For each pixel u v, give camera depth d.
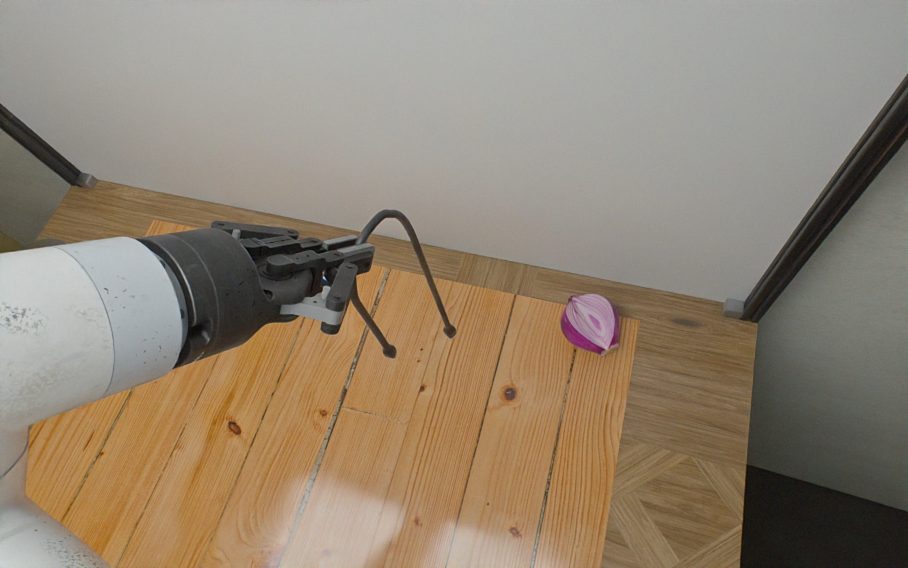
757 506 1.523
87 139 0.920
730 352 0.786
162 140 0.857
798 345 0.932
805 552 1.473
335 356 0.849
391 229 0.899
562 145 0.622
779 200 0.608
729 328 0.799
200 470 0.807
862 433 1.157
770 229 0.652
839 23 0.435
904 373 0.913
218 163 0.869
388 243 0.920
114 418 0.854
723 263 0.733
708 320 0.807
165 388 0.863
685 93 0.521
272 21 0.585
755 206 0.625
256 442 0.813
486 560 0.718
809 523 1.496
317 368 0.845
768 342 0.952
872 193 0.615
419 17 0.528
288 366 0.852
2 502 0.304
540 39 0.512
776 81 0.488
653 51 0.492
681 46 0.481
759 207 0.625
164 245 0.346
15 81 0.830
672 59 0.494
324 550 0.746
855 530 1.481
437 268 0.891
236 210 0.982
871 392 0.998
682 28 0.468
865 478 1.373
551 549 0.714
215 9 0.594
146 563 0.768
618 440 0.754
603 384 0.785
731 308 0.791
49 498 0.819
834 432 1.194
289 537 0.757
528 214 0.755
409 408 0.804
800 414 1.168
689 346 0.795
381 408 0.809
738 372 0.774
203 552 0.764
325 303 0.403
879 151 0.503
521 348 0.819
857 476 1.378
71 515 0.806
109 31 0.675
